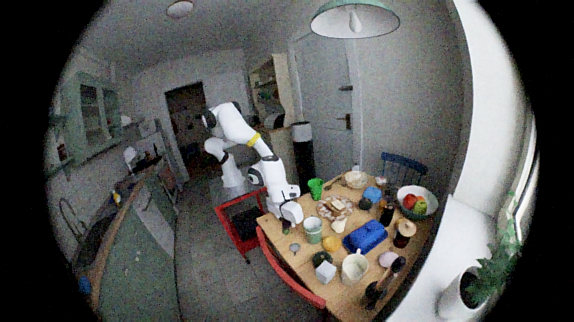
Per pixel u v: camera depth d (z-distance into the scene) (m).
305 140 1.731
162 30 0.960
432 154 0.795
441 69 0.510
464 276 0.104
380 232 0.490
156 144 2.036
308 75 1.612
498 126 0.144
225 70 2.797
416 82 0.717
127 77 1.426
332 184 0.939
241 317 0.721
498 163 0.168
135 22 0.484
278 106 2.446
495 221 0.163
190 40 1.610
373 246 0.480
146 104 2.055
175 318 0.496
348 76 1.193
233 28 1.741
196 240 1.480
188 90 4.231
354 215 0.670
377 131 1.173
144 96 1.969
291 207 0.597
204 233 1.590
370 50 0.892
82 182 0.427
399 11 0.500
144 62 1.445
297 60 1.646
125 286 0.290
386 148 1.149
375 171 1.327
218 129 0.848
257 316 0.738
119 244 0.442
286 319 0.712
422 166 0.756
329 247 0.513
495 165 0.182
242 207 2.016
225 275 1.084
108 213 0.567
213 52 2.469
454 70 0.429
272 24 1.685
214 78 2.631
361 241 0.472
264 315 0.748
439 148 0.732
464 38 0.144
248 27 1.842
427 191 0.590
